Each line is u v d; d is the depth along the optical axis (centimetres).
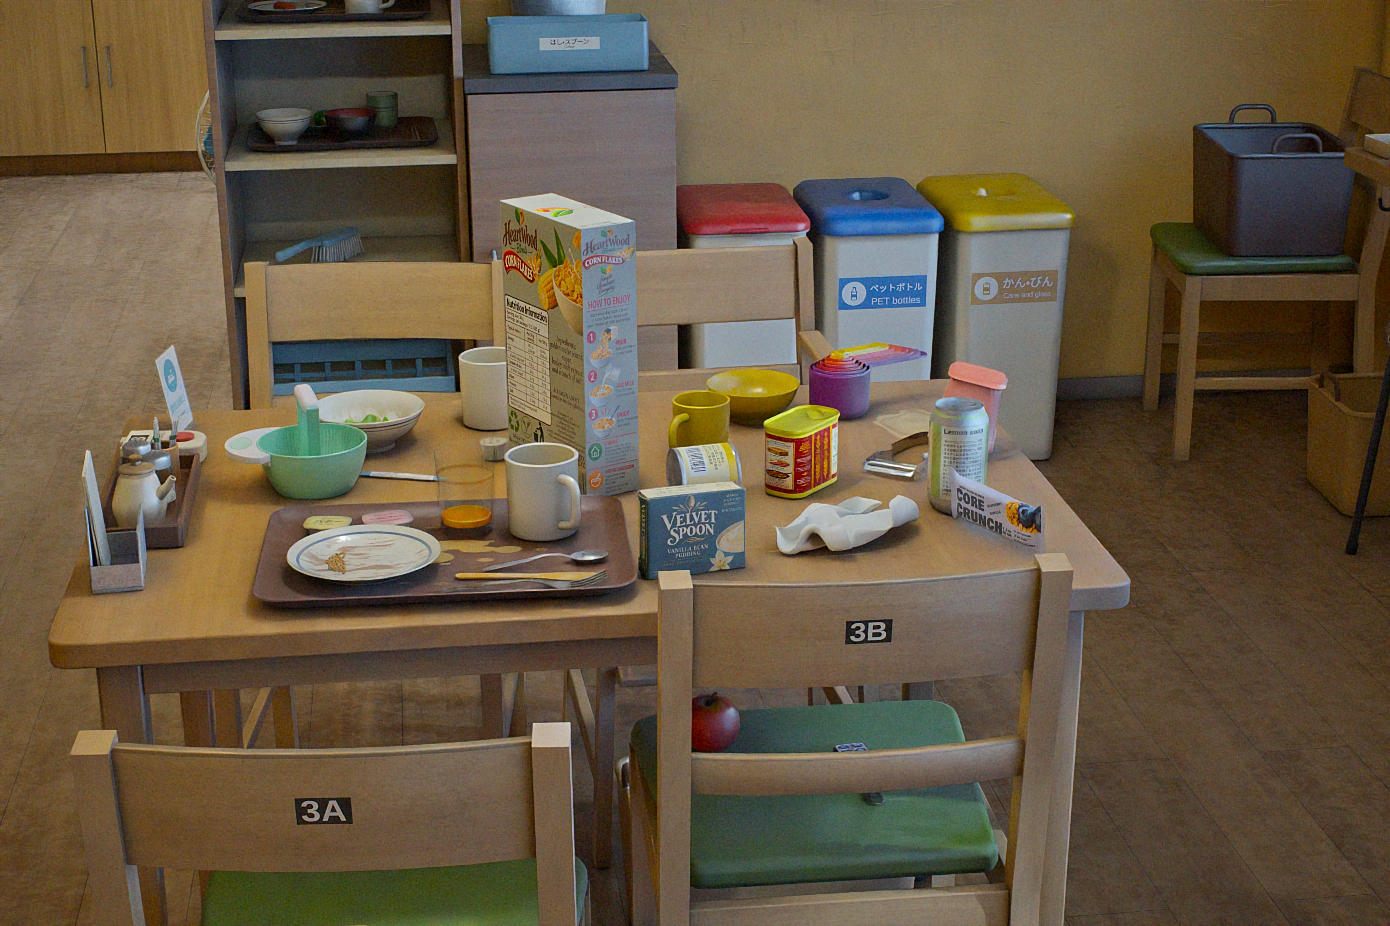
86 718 367.4
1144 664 385.4
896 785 220.5
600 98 444.9
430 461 267.7
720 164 502.5
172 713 369.0
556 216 249.5
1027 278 473.1
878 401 289.6
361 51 482.1
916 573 232.5
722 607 210.1
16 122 780.4
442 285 331.1
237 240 468.7
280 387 465.4
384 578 225.7
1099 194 516.5
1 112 778.6
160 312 612.8
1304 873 316.5
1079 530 244.2
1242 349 533.9
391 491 257.6
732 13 491.8
